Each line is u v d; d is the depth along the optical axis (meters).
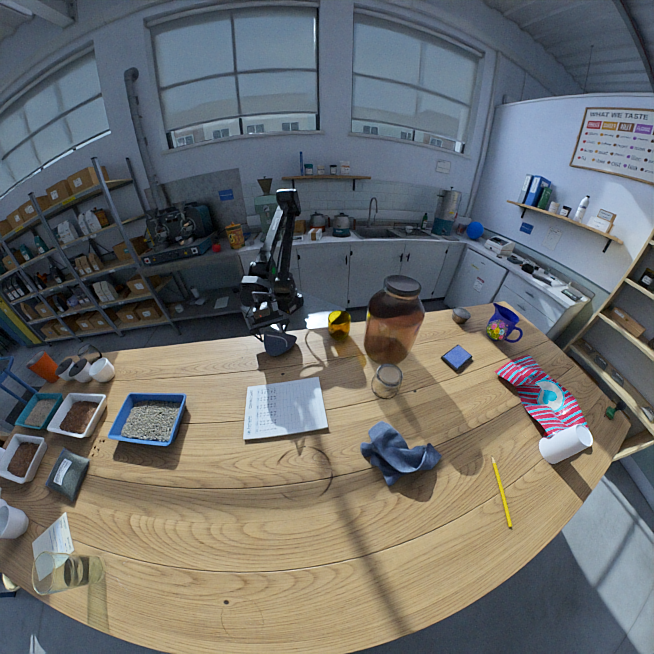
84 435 0.269
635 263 0.516
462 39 0.815
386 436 0.365
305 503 0.285
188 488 0.282
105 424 0.333
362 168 1.694
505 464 0.306
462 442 0.365
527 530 0.187
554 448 0.272
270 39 0.803
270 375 0.527
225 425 0.401
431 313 0.763
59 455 0.220
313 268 1.728
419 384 0.503
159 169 1.236
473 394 0.463
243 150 1.370
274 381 0.511
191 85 0.901
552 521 0.181
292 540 0.231
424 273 2.024
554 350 0.567
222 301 1.962
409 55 1.004
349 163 1.522
